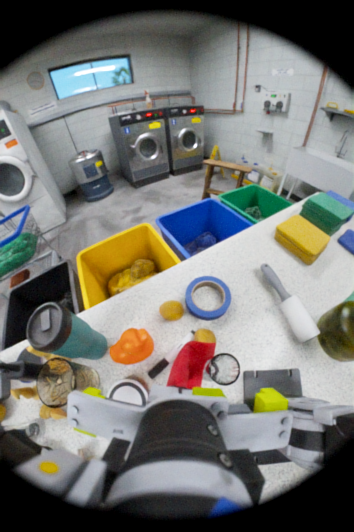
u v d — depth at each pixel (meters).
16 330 0.571
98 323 0.371
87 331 0.256
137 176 2.667
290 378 0.235
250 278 0.403
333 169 1.111
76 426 0.077
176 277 0.433
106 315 0.383
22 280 1.238
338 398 0.188
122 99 2.273
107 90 2.084
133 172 2.577
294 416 0.119
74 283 0.644
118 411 0.081
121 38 1.461
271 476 0.138
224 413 0.075
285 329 0.306
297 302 0.291
